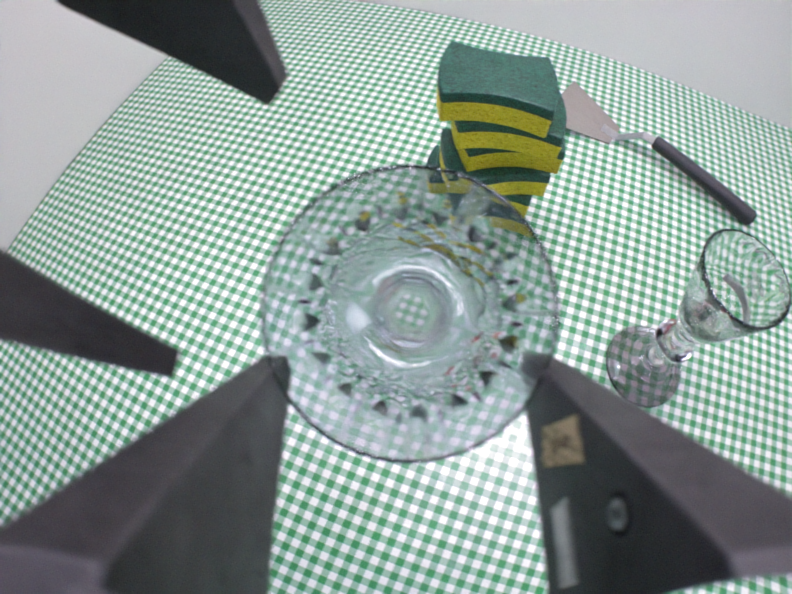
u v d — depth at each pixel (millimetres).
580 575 79
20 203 509
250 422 98
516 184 389
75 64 512
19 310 58
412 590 329
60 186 553
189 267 477
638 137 509
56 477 373
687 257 457
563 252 466
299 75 618
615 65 616
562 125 331
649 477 59
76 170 565
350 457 383
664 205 490
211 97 609
